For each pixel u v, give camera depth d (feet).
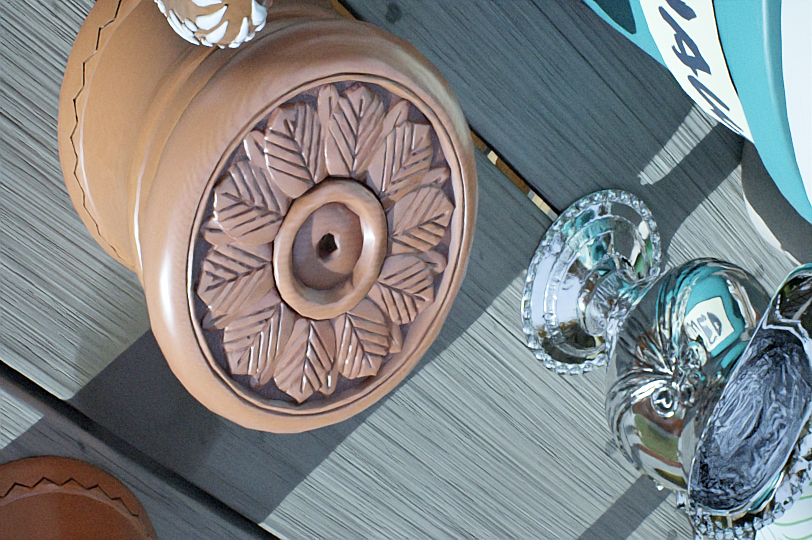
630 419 1.714
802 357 1.700
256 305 1.323
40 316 1.585
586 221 1.901
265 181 1.283
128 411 1.679
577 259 1.897
